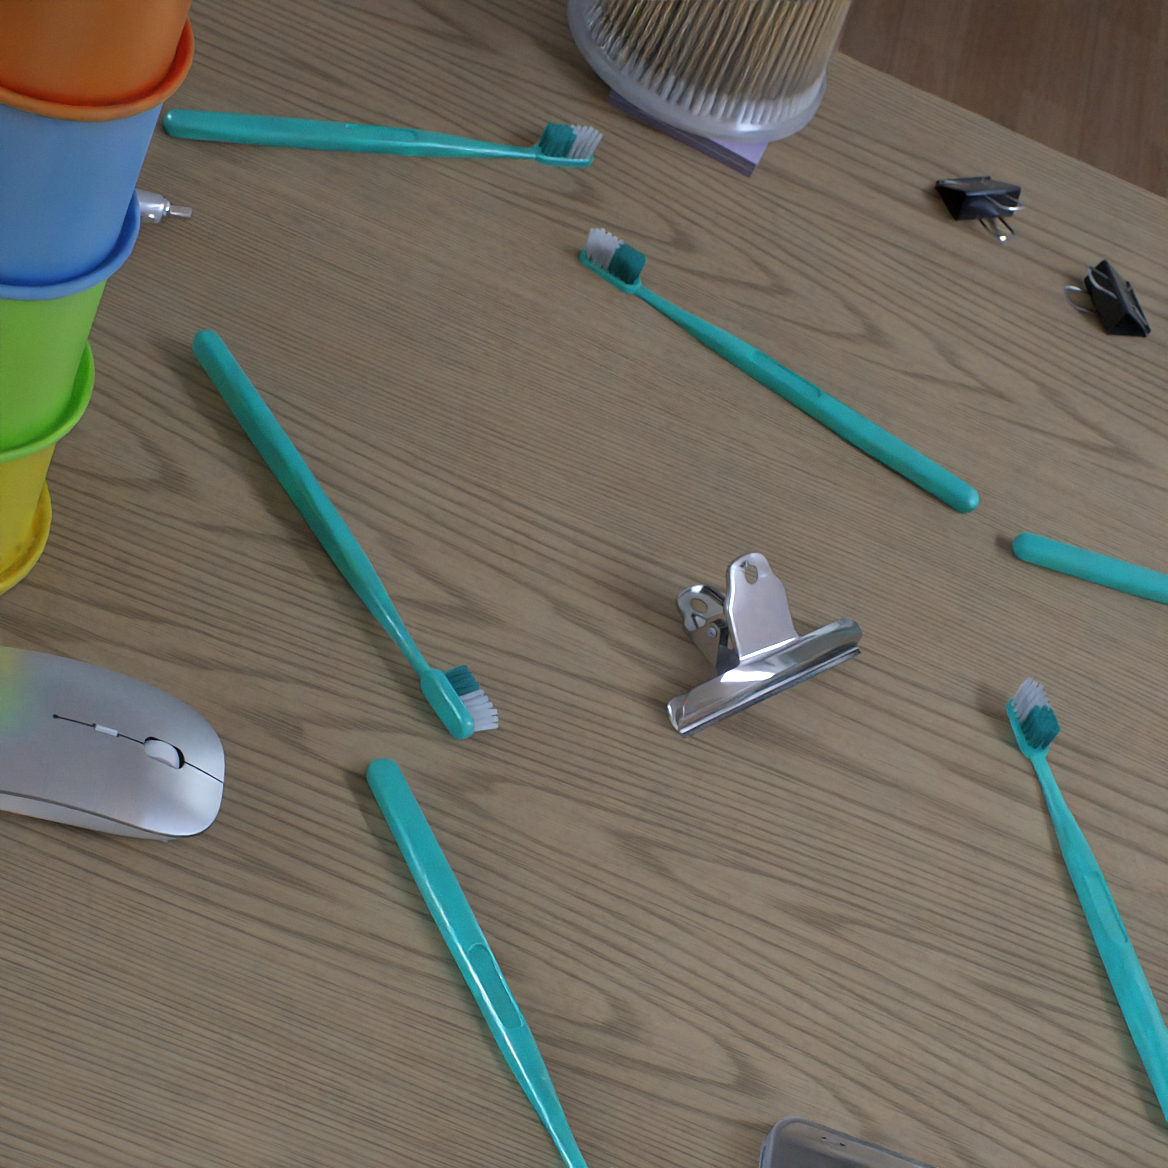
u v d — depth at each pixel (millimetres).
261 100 1192
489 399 1125
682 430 1152
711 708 1052
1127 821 1098
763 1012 980
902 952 1018
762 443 1164
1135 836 1095
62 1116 863
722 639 1070
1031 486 1205
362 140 1187
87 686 937
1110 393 1264
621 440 1136
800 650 1081
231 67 1198
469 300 1157
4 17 808
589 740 1031
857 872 1035
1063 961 1042
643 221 1227
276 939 930
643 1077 945
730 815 1031
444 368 1127
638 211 1231
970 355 1246
